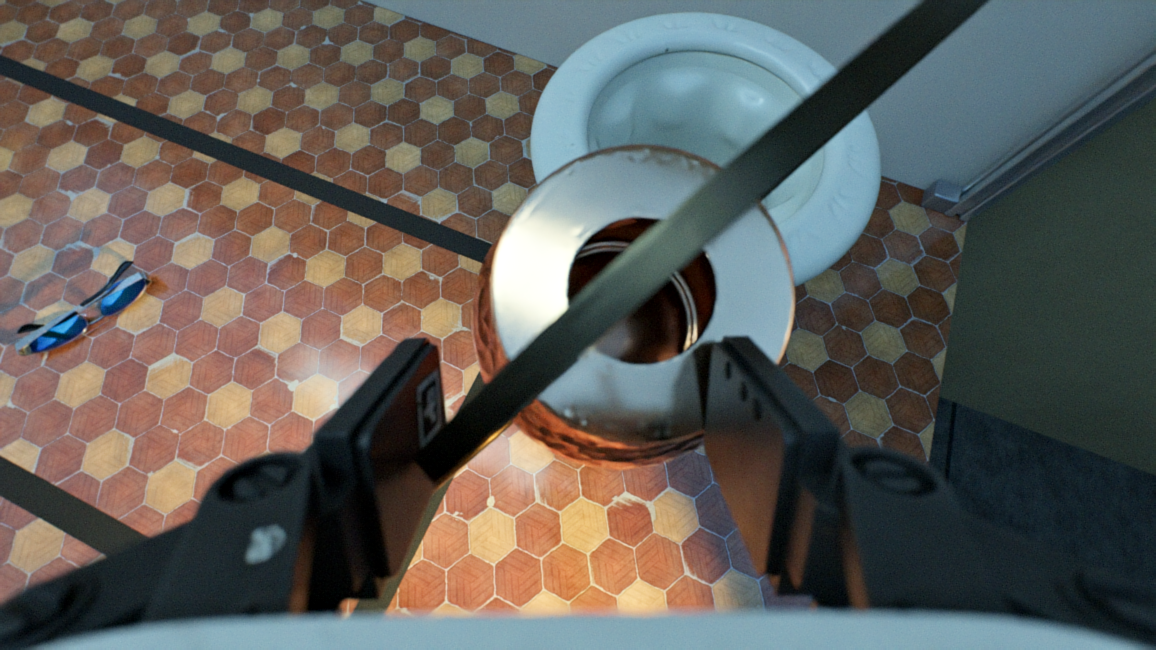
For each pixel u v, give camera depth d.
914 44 0.062
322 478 0.069
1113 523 1.265
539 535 0.470
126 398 0.516
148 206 0.603
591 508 0.479
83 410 0.511
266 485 0.062
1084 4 0.400
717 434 0.101
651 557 0.464
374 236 0.591
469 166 0.630
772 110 0.322
